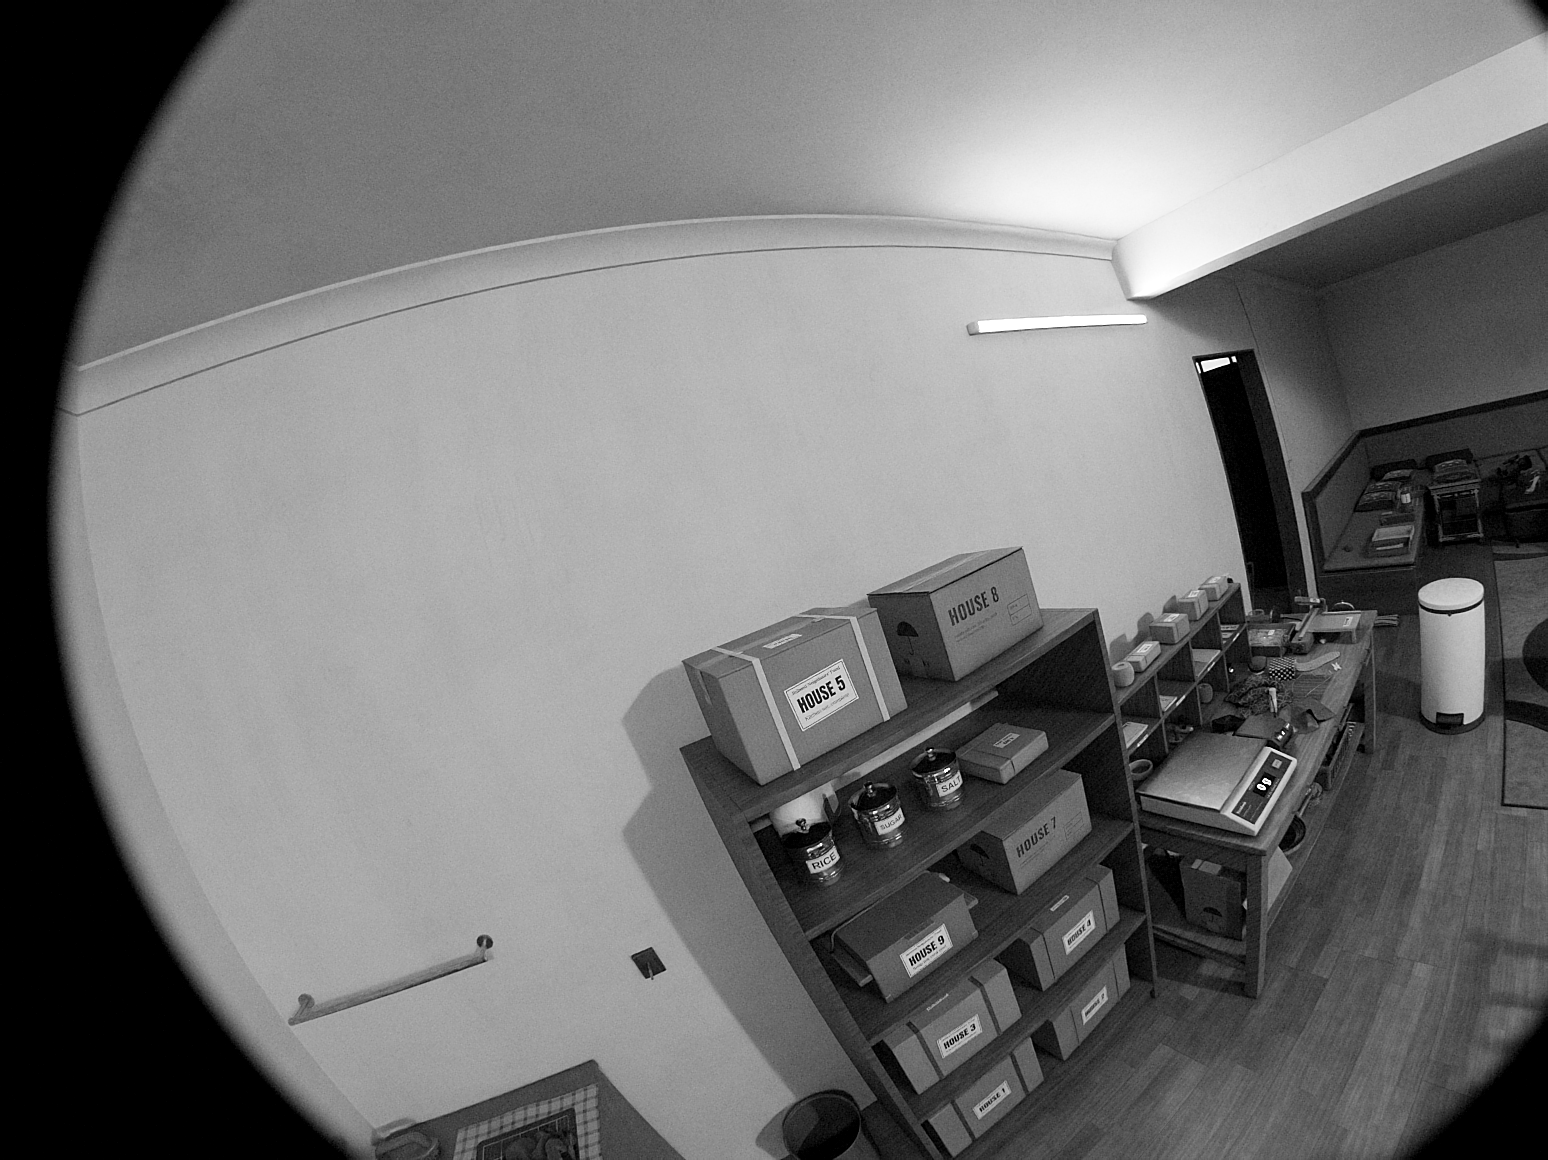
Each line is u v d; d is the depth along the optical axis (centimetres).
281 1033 48.8
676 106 81.9
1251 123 127.0
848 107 98.6
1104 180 161.0
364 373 87.0
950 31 80.2
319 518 79.8
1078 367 205.9
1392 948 101.3
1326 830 166.2
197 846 51.9
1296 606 340.0
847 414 149.9
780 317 142.8
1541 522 244.2
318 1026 55.7
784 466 138.8
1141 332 237.8
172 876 44.3
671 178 104.2
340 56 37.8
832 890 91.2
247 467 70.7
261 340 71.7
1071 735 123.7
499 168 76.5
